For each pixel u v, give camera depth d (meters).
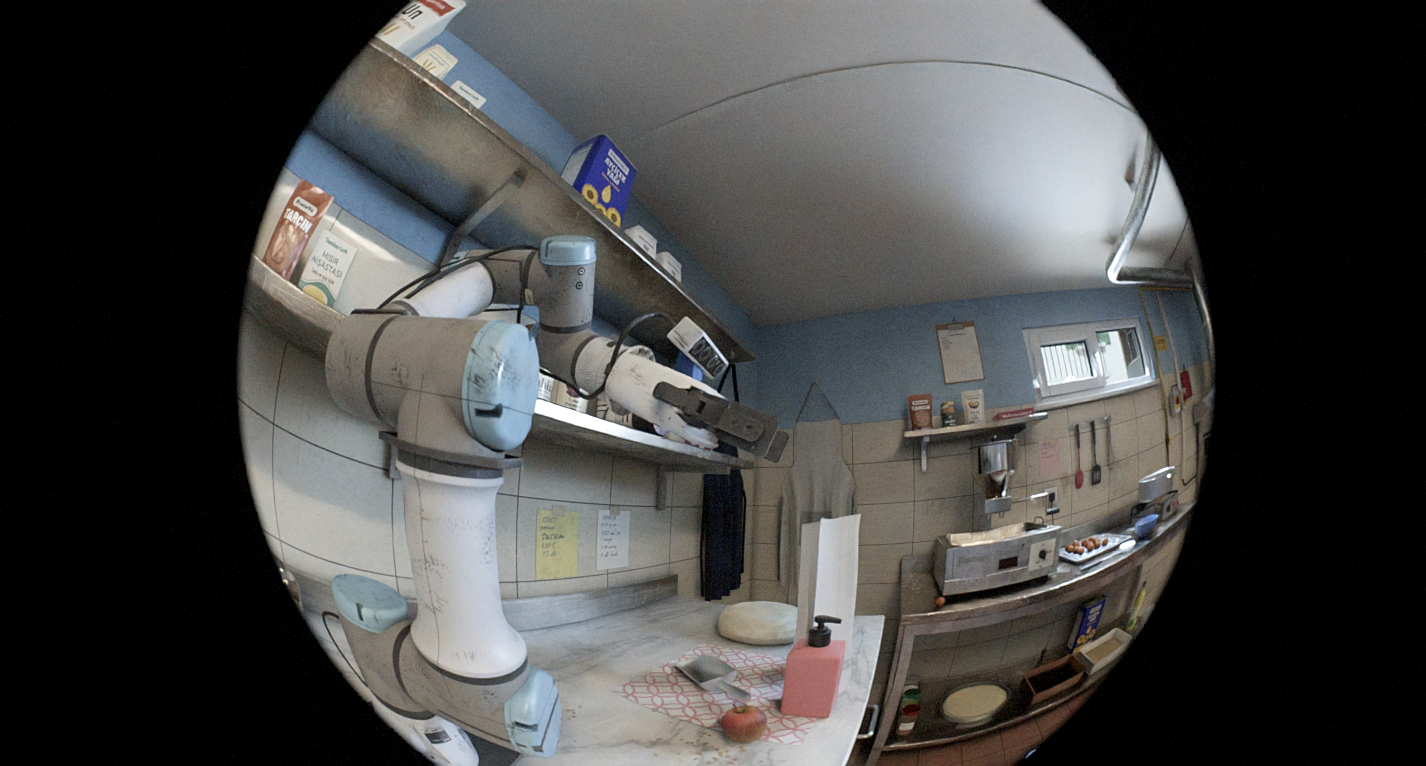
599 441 0.661
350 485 0.313
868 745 0.776
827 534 0.601
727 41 0.592
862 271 1.523
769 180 1.074
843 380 1.808
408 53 0.204
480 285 0.299
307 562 0.147
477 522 0.155
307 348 0.223
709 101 0.784
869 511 1.546
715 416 0.274
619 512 0.942
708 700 0.405
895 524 1.469
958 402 1.504
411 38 0.156
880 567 1.427
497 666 0.125
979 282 1.456
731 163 1.012
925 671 1.094
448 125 0.318
